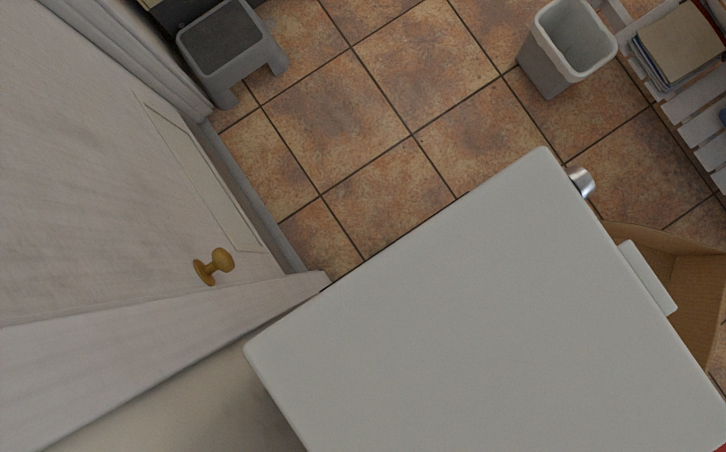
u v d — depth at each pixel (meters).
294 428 0.308
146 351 0.363
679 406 0.308
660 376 0.309
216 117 1.877
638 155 1.870
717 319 1.534
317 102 1.881
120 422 0.313
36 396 0.243
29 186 0.534
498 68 1.889
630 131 1.876
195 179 1.297
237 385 0.518
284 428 0.563
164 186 0.992
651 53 1.611
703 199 1.861
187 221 0.990
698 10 1.621
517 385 0.309
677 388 0.309
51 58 0.843
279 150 1.870
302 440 0.308
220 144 1.867
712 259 1.634
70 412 0.257
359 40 1.896
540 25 1.581
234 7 1.675
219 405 0.452
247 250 1.313
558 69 1.621
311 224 1.854
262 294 0.784
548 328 0.311
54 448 0.254
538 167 0.317
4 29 0.734
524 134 1.874
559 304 0.312
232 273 1.057
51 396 0.251
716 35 1.611
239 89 1.883
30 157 0.574
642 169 1.867
